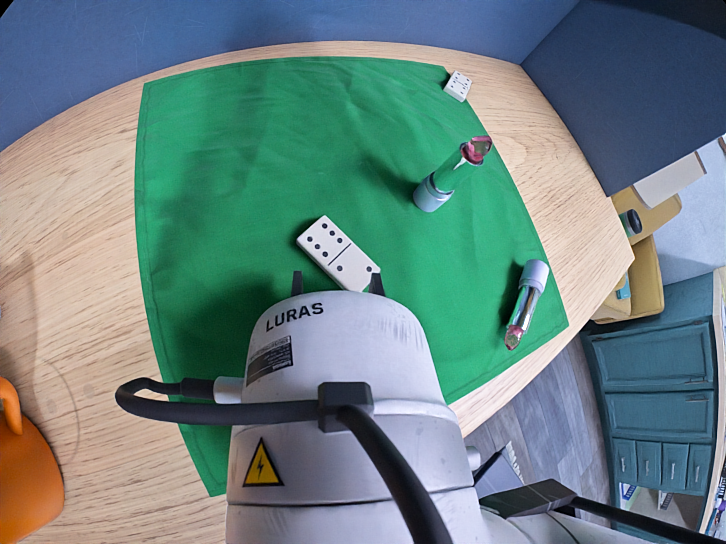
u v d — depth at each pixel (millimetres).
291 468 52
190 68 171
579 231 268
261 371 86
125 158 141
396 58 243
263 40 191
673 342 827
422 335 111
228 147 166
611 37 197
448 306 188
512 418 1168
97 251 125
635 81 205
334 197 181
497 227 220
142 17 106
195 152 158
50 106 110
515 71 331
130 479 102
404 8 204
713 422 591
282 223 166
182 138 157
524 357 200
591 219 287
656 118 204
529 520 64
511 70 327
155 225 141
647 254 1003
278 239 163
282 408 53
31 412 84
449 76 261
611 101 251
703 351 673
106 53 112
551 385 1289
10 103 73
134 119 148
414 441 59
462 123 242
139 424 114
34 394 88
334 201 180
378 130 206
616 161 286
